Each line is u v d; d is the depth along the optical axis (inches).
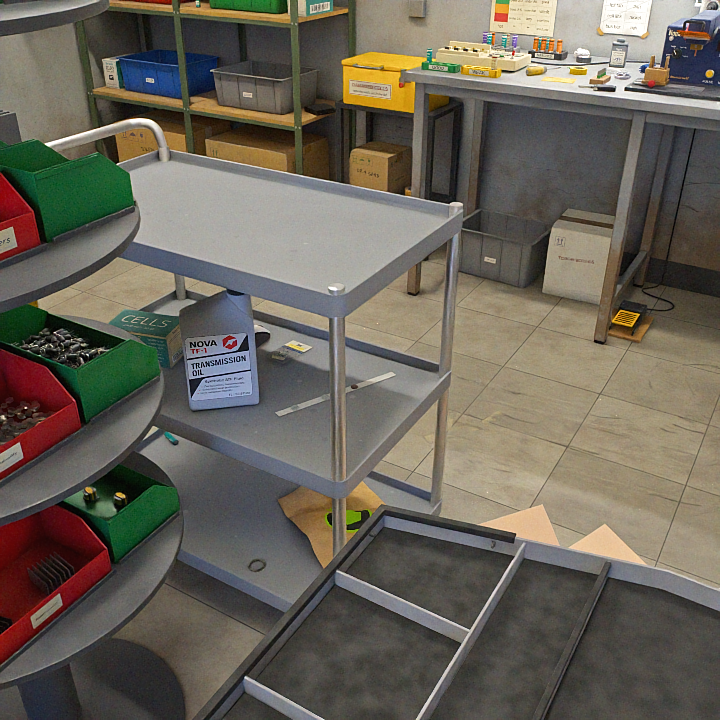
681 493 83.36
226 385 60.49
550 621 32.55
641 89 96.07
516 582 34.38
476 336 112.54
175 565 74.08
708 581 72.72
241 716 28.74
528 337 112.37
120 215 39.84
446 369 64.78
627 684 29.98
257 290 48.56
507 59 106.22
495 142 131.46
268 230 56.61
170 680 62.91
